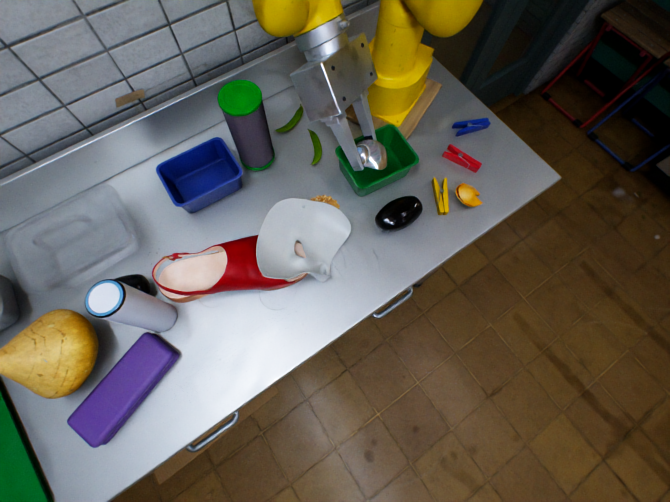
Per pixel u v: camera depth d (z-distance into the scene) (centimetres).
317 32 44.7
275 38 63.5
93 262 57.4
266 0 39.8
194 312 54.7
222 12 54.0
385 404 128.7
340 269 57.6
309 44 46.0
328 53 46.6
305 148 66.1
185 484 118.8
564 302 143.6
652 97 167.7
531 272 148.0
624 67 170.6
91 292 39.7
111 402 46.8
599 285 146.4
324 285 56.5
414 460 122.4
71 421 45.9
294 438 124.3
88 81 50.6
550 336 138.5
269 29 42.9
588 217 157.9
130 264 57.3
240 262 51.0
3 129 49.1
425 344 136.7
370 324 139.1
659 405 130.0
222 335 53.5
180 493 117.8
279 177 63.7
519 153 66.4
